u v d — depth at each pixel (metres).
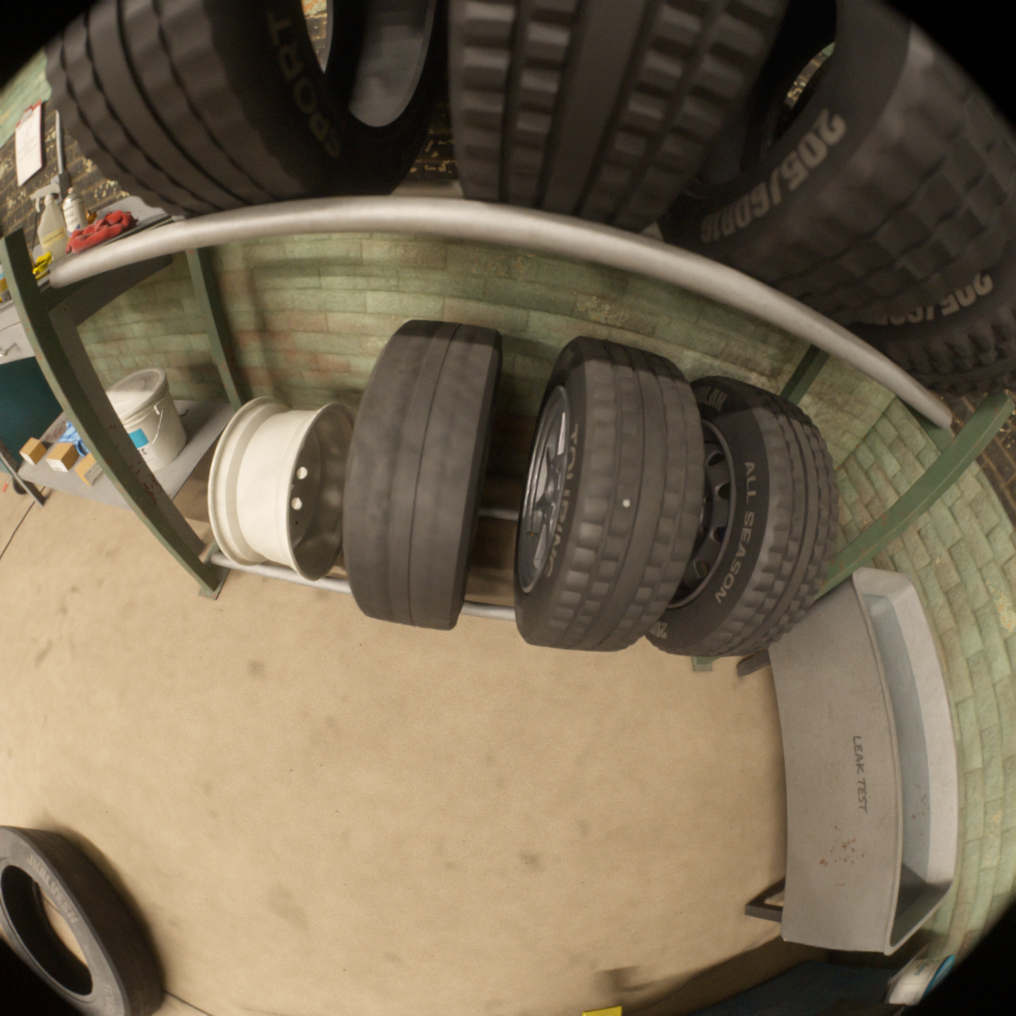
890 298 0.190
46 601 0.717
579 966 0.442
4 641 0.559
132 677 0.699
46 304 0.253
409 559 0.517
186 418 1.024
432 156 0.570
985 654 0.374
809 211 0.163
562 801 0.725
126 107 0.070
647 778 0.768
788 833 0.526
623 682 0.928
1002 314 0.099
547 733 0.829
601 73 0.113
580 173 0.204
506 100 0.148
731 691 0.927
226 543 0.726
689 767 0.786
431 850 0.623
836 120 0.089
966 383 0.215
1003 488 0.385
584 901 0.563
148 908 0.314
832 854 0.375
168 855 0.446
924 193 0.078
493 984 0.405
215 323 0.713
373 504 0.490
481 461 0.513
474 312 0.873
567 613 0.547
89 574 0.830
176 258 0.703
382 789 0.697
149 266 0.574
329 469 1.051
